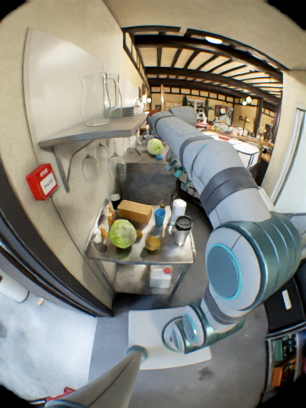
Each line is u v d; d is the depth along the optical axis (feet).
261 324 2.653
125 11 1.301
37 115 1.001
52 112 1.221
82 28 0.927
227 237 0.391
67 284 1.592
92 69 1.805
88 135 1.091
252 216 0.386
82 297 1.951
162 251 2.476
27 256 1.088
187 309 0.720
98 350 2.585
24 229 0.979
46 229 1.365
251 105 16.234
